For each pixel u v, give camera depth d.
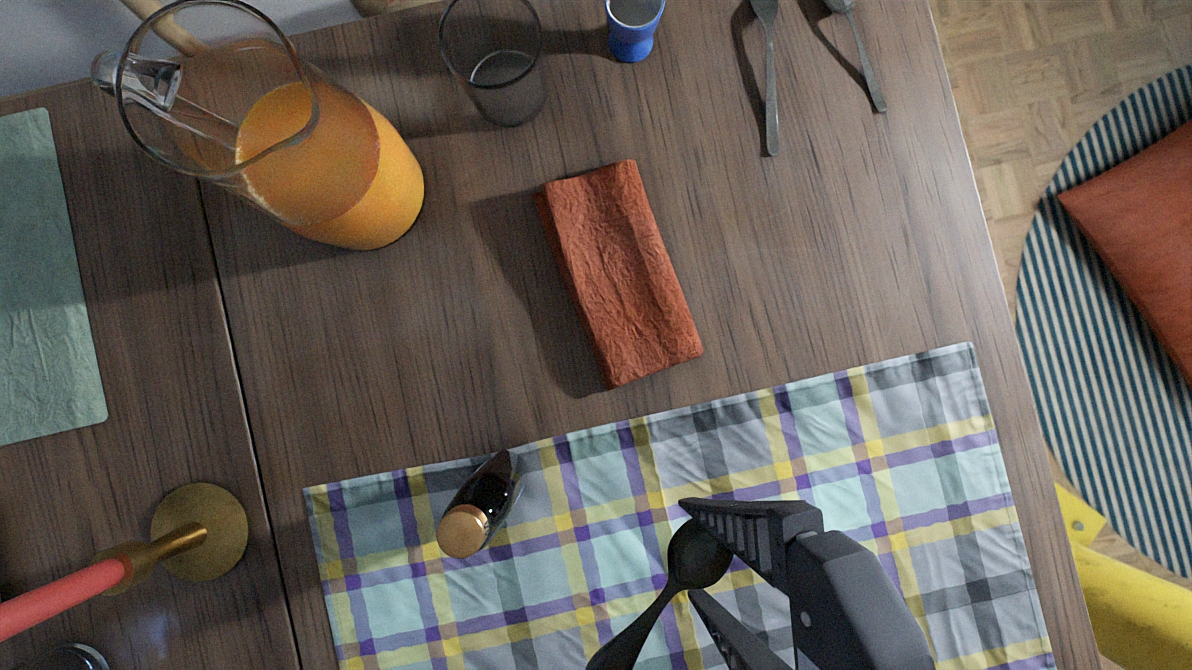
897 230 0.515
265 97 0.413
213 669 0.502
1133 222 1.141
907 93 0.519
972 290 0.513
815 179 0.516
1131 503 1.241
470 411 0.510
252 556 0.505
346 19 1.156
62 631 0.503
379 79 0.520
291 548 0.506
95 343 0.512
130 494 0.507
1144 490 1.242
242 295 0.514
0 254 0.512
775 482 0.506
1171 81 1.274
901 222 0.515
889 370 0.509
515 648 0.501
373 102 0.520
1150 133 1.270
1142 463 1.244
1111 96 1.279
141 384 0.511
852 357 0.511
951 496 0.505
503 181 0.517
